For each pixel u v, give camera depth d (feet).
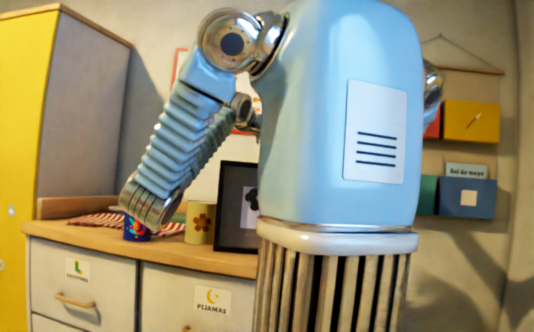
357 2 1.891
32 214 4.347
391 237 1.824
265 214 2.054
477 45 4.964
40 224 3.846
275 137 1.960
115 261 3.600
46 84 4.416
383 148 1.872
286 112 1.875
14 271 4.394
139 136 6.055
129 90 6.141
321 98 1.781
